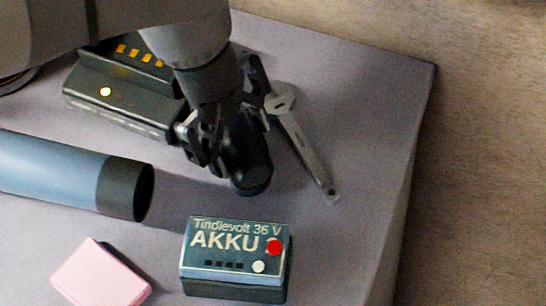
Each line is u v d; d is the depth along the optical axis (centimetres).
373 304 121.9
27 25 69.7
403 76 114.7
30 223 100.5
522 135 122.6
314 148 107.9
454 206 142.1
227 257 92.1
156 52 89.3
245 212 102.5
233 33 117.6
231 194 103.7
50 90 111.1
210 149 99.7
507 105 118.6
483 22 107.8
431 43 113.6
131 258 98.6
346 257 99.8
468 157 130.5
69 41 74.0
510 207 137.4
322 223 102.1
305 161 105.4
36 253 98.4
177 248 99.5
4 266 97.4
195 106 96.1
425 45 114.3
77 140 107.1
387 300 154.6
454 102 121.5
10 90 110.1
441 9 108.3
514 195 134.6
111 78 106.6
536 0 102.4
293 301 96.5
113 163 91.5
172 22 79.2
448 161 132.9
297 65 115.0
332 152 107.6
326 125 109.8
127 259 98.5
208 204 102.9
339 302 96.7
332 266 99.1
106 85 106.0
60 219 101.0
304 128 109.5
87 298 93.9
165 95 105.1
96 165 91.2
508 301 161.6
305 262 99.2
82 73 106.8
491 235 145.6
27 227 100.2
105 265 96.1
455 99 121.0
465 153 130.0
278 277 91.3
